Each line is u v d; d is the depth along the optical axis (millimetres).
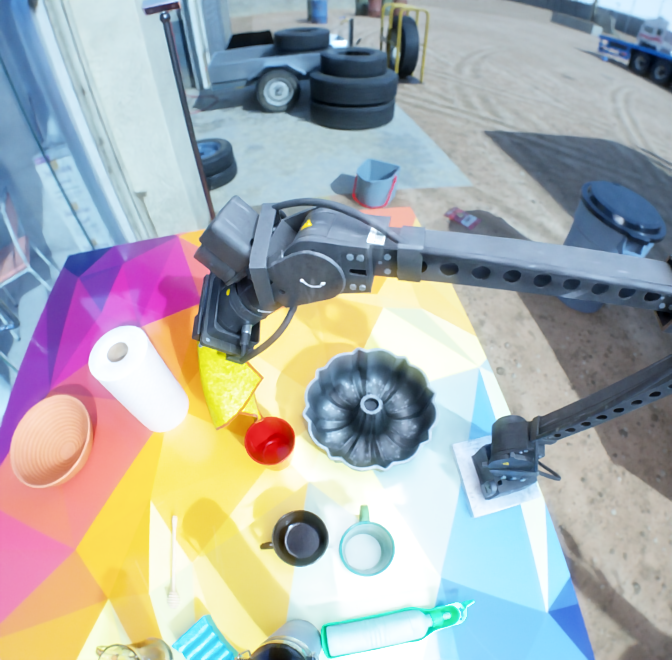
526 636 467
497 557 565
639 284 214
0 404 1619
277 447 716
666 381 318
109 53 1353
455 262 284
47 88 1343
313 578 561
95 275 1072
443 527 610
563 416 451
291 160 3317
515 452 500
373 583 553
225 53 4413
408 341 886
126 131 1689
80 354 872
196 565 569
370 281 307
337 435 733
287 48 3905
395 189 2807
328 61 3356
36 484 566
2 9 1207
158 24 1561
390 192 2650
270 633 498
